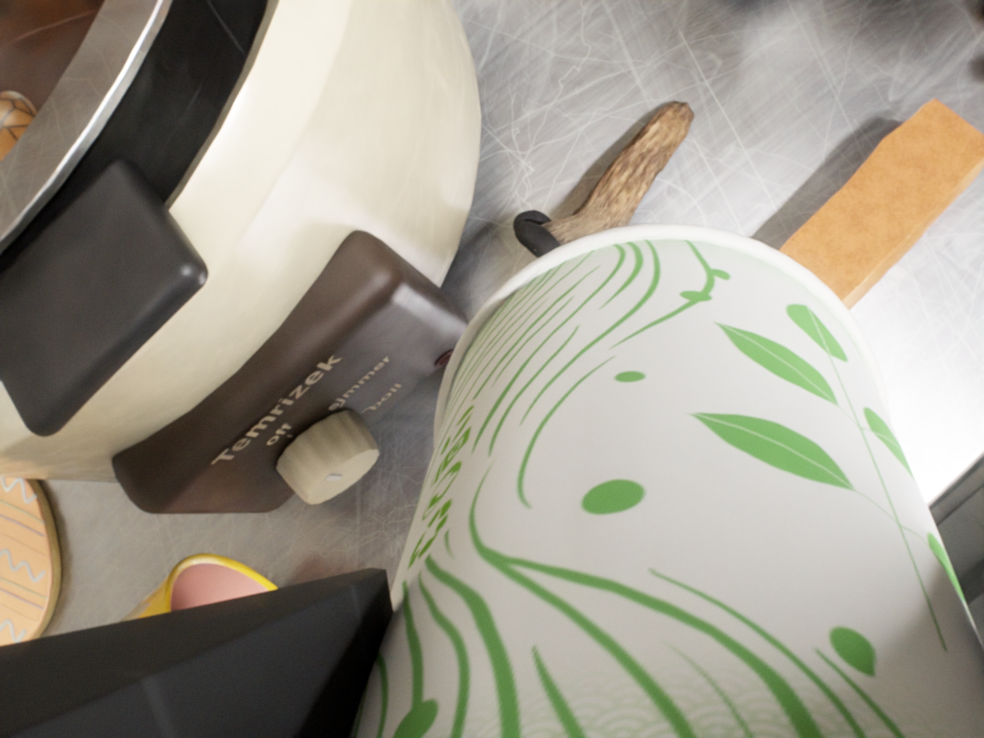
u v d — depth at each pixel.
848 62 0.300
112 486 0.339
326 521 0.317
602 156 0.314
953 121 0.264
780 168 0.300
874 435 0.087
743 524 0.060
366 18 0.190
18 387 0.161
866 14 0.301
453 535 0.074
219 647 0.051
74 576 0.337
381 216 0.230
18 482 0.341
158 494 0.220
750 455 0.070
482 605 0.060
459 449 0.095
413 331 0.244
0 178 0.157
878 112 0.295
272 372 0.216
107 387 0.182
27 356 0.161
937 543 0.075
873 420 0.092
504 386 0.101
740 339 0.095
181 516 0.330
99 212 0.162
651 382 0.084
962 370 0.278
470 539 0.071
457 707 0.050
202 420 0.217
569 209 0.314
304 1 0.174
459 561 0.068
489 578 0.062
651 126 0.295
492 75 0.328
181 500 0.226
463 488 0.082
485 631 0.056
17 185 0.157
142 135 0.175
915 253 0.286
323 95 0.180
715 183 0.304
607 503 0.065
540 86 0.323
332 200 0.203
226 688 0.051
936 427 0.277
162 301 0.157
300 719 0.060
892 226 0.264
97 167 0.169
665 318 0.100
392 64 0.209
